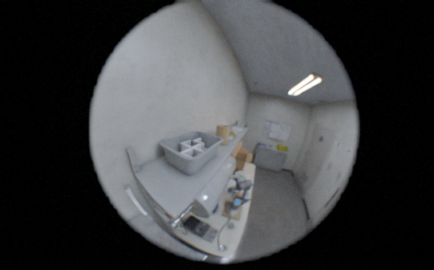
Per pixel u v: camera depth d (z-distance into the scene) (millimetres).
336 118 1050
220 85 850
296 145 2658
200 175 337
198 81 545
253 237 777
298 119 2528
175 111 441
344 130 755
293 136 2672
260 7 211
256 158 2985
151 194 186
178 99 439
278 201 1564
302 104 2393
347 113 657
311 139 2057
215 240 422
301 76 1012
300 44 439
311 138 2066
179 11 170
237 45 796
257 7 221
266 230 883
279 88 1916
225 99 1059
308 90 1369
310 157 1885
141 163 295
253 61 1085
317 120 1878
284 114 2704
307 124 2410
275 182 2266
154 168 301
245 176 1447
